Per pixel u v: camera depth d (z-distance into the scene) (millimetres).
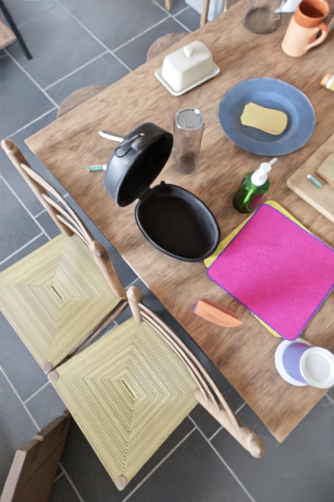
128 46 2074
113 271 744
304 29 750
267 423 543
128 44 2080
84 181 704
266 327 593
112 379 997
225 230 663
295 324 593
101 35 2108
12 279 1107
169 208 675
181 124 552
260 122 742
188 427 1340
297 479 1278
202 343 588
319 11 762
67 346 1035
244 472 1286
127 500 1260
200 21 2144
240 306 610
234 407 1363
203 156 723
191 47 725
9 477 907
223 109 743
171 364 1012
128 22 2146
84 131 749
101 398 977
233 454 1306
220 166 714
